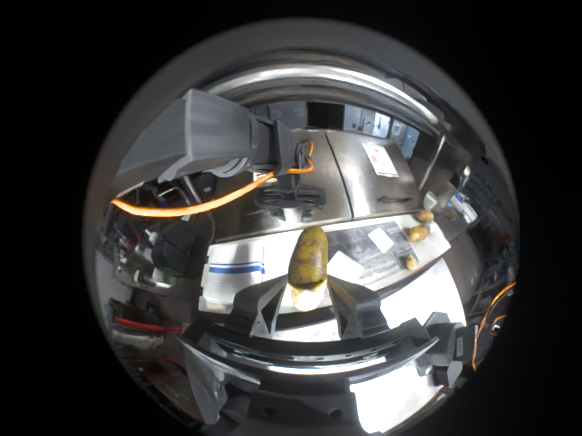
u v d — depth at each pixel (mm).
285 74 110
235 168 55
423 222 379
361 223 406
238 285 278
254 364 152
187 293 284
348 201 424
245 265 313
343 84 175
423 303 184
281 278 115
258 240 391
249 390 100
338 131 449
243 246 350
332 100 437
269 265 335
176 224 318
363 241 360
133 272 298
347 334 63
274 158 98
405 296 211
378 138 461
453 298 146
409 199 411
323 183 412
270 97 329
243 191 73
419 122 303
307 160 151
